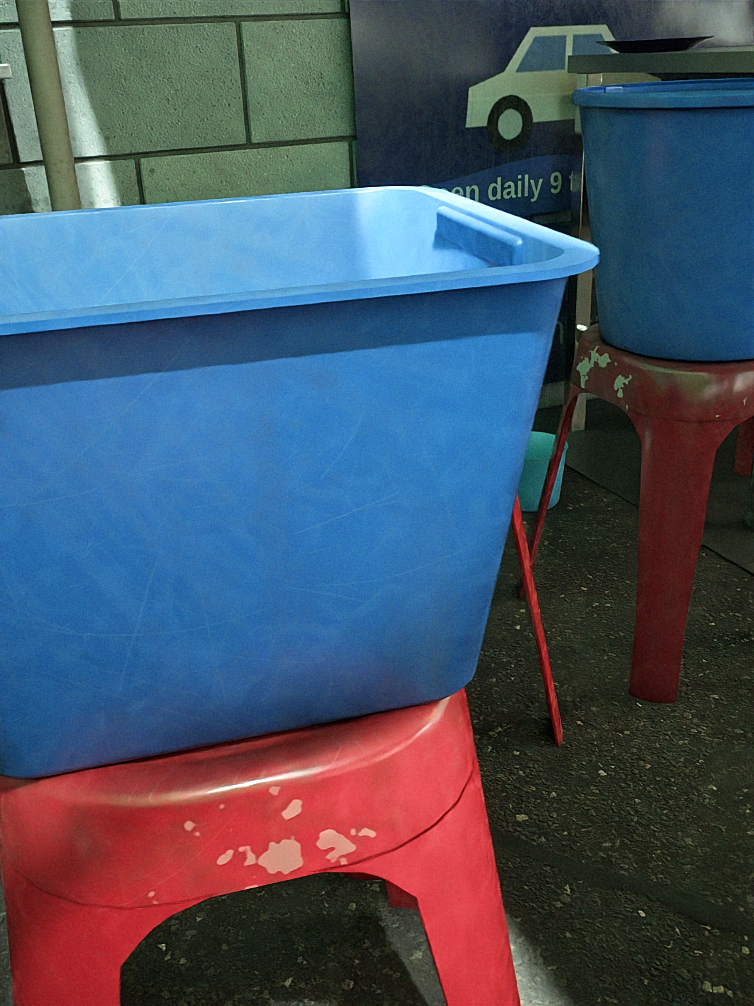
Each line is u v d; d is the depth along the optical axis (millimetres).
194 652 468
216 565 445
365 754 499
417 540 466
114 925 493
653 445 1183
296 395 410
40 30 1488
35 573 423
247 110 1751
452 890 550
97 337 375
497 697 1277
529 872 1005
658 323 1160
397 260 656
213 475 420
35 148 1629
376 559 466
